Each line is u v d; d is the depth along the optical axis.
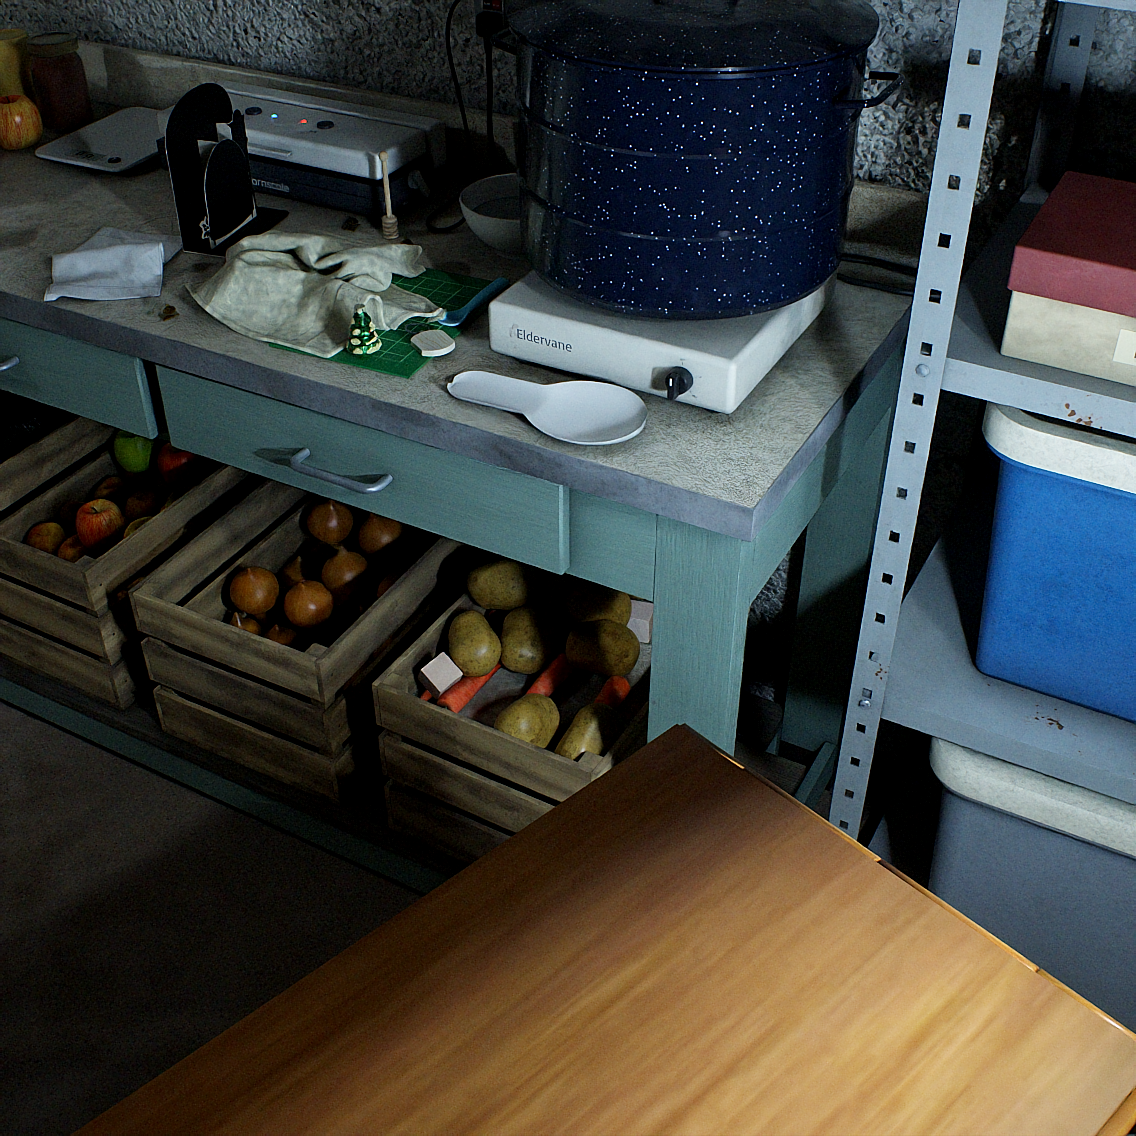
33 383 1.698
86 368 1.628
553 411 1.370
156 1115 0.874
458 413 1.383
